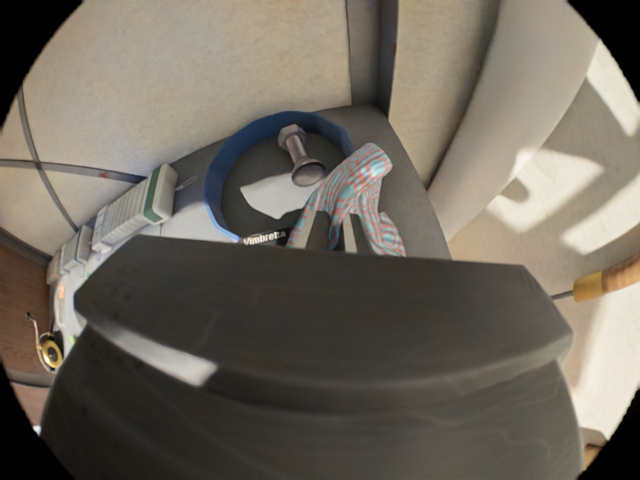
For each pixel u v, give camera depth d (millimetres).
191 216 175
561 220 148
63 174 112
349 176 84
